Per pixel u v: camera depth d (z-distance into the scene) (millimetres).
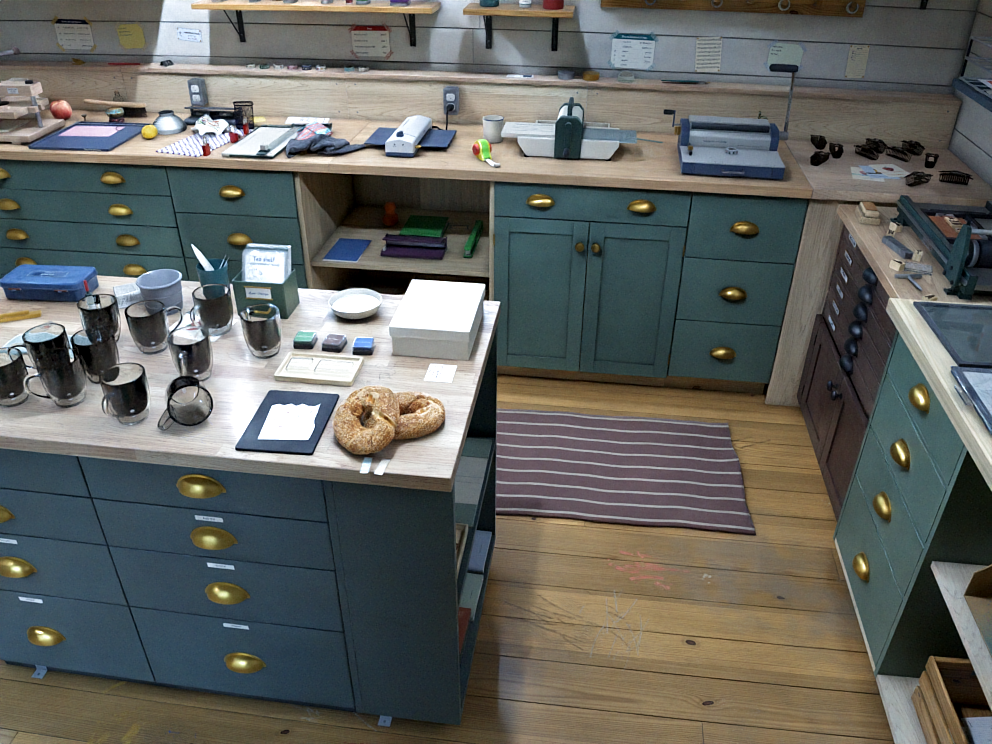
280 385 1702
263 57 3442
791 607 2333
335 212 3444
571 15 3021
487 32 3258
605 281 3046
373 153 3011
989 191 2742
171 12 3374
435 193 3644
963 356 1787
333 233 3433
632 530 2604
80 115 3472
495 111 3327
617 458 2911
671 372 3208
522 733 1985
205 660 1898
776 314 3019
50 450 1545
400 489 1533
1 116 3059
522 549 2527
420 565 1634
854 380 2528
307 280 3221
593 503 2698
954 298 2127
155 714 2013
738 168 2793
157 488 1616
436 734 1980
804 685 2106
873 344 2385
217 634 1840
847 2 3017
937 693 1822
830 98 3130
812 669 2149
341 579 1686
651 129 3284
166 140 3147
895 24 3050
